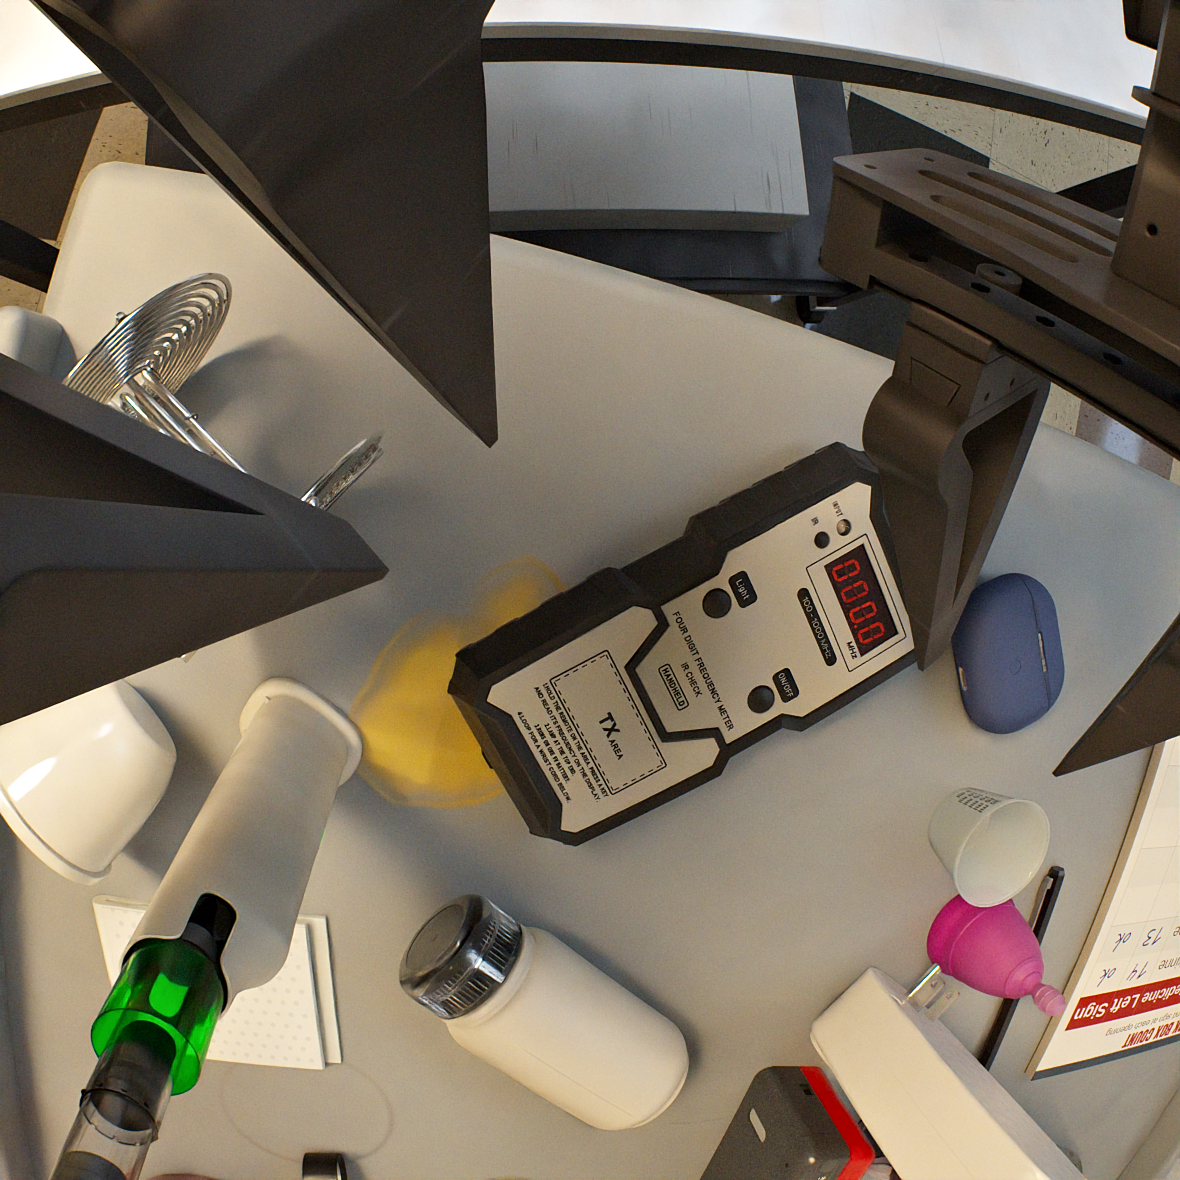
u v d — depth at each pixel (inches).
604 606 9.83
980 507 7.53
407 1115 11.65
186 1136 11.16
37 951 10.46
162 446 3.51
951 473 6.41
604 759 10.05
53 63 12.05
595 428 10.86
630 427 10.93
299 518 3.98
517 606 10.93
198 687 10.47
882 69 15.29
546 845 11.41
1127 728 6.04
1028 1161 6.88
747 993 12.21
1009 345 5.66
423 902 11.25
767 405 11.16
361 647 10.74
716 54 15.04
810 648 10.28
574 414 10.80
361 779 10.93
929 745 12.14
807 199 39.59
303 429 10.32
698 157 38.52
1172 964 13.65
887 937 12.50
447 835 11.19
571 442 10.84
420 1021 11.47
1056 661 11.37
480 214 2.74
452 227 2.68
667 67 37.74
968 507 7.63
